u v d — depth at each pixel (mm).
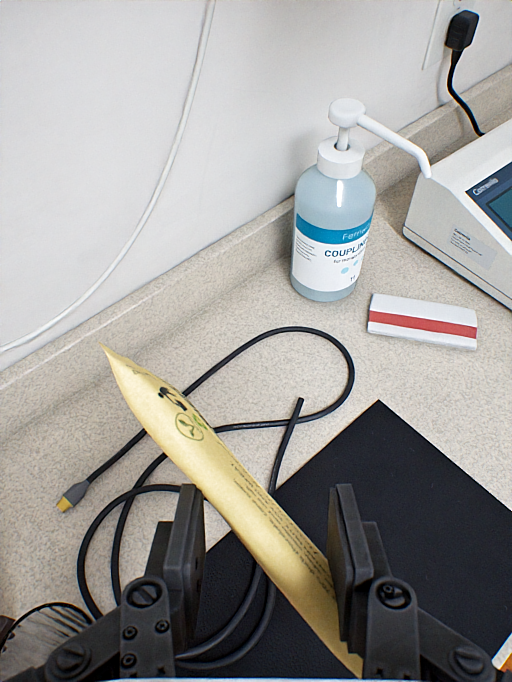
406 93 696
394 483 505
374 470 513
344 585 148
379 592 141
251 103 514
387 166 737
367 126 469
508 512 488
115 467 519
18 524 487
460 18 640
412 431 538
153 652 122
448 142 827
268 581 449
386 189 776
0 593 452
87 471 517
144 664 120
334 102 483
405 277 670
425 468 514
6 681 124
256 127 539
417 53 657
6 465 521
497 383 575
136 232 486
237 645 425
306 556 172
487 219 594
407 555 466
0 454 528
